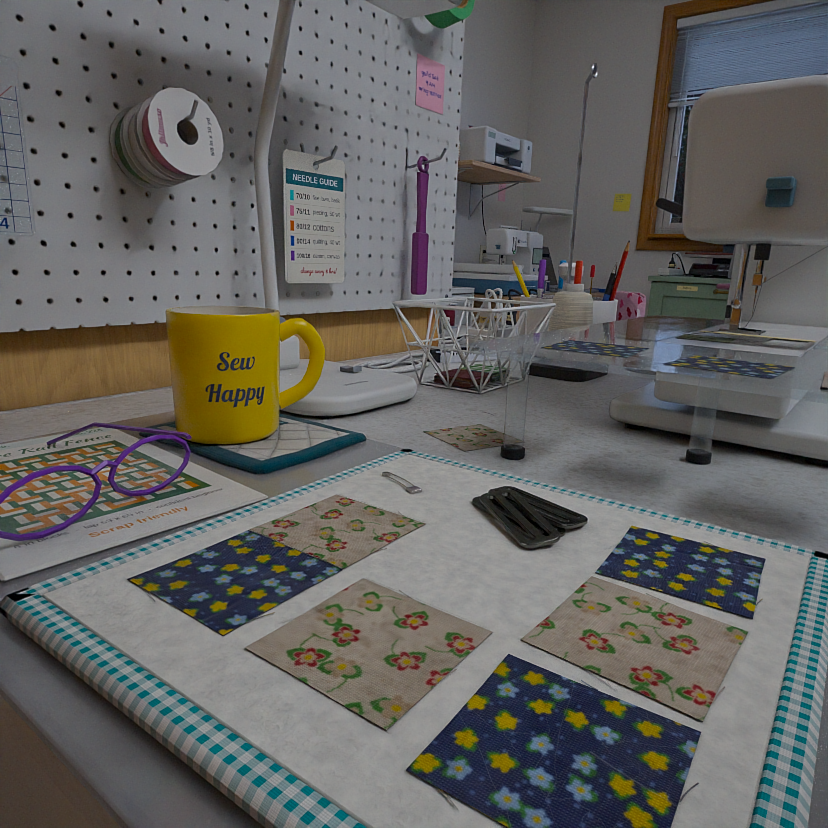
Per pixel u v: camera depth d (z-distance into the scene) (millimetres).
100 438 473
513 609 248
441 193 987
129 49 578
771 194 461
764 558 299
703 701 198
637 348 473
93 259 586
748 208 480
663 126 3114
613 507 357
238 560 279
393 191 898
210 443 451
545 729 184
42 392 594
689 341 535
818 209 453
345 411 582
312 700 194
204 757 172
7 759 344
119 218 598
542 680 206
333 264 796
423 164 890
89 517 333
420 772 167
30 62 518
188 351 433
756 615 250
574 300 812
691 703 197
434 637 227
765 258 529
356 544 298
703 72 2973
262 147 660
